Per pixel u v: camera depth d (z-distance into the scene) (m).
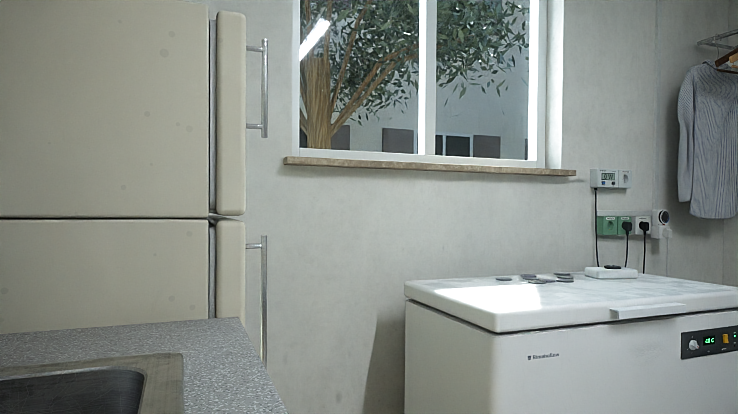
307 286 1.689
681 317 1.406
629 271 1.722
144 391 0.482
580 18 2.123
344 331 1.743
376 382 1.794
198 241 0.822
